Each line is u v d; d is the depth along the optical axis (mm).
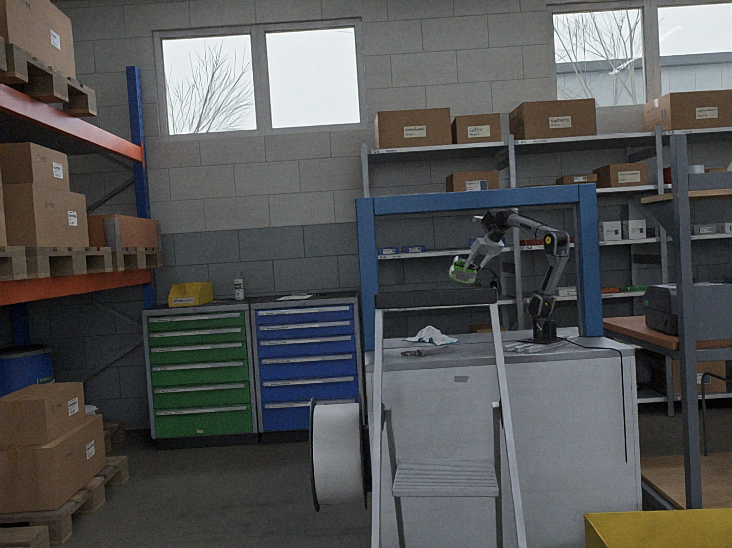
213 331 3984
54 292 3084
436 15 4532
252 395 4033
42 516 2783
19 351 3935
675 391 4181
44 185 3040
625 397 2216
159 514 3060
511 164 4070
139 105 4480
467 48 4540
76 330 4630
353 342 4018
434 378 2216
